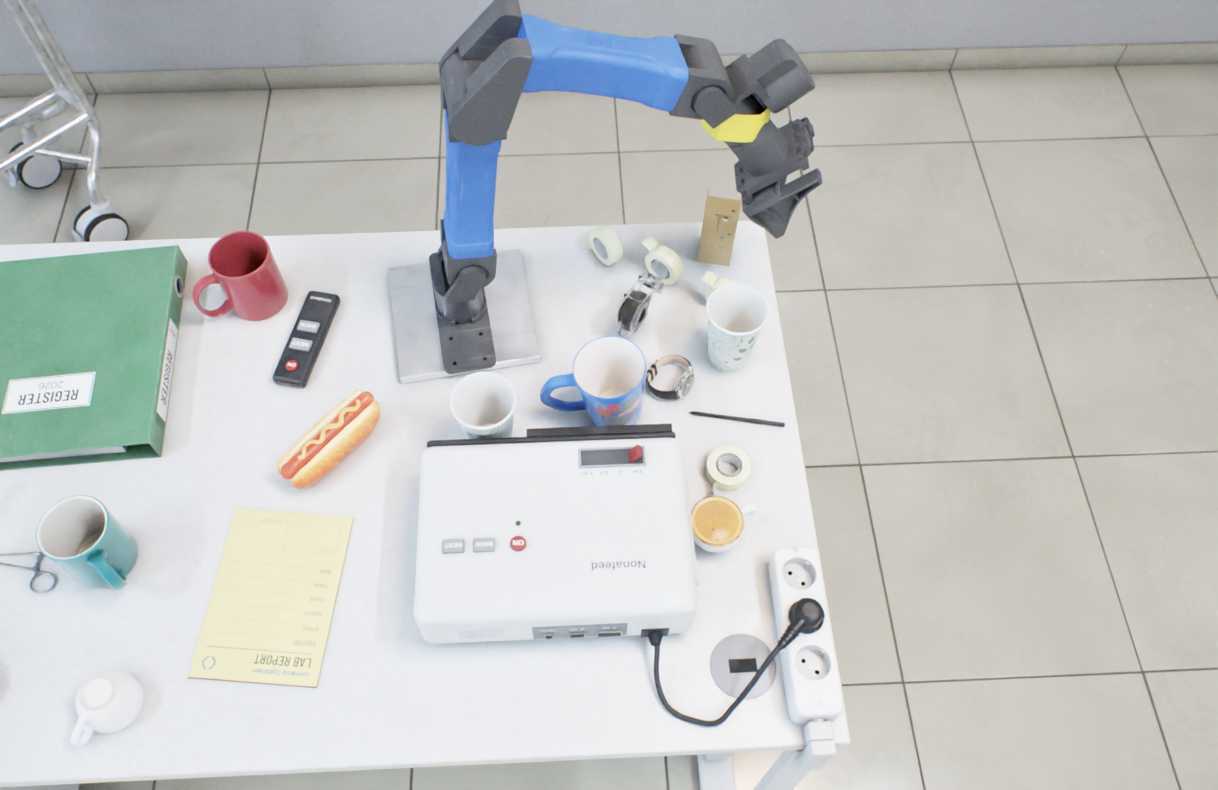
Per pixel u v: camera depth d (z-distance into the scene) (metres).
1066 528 2.055
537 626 1.107
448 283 1.311
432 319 1.377
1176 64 2.750
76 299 1.366
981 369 2.248
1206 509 2.078
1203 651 1.928
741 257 1.453
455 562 1.112
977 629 1.947
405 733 1.114
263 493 1.261
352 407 1.263
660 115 2.642
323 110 2.646
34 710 1.125
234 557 1.215
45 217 2.459
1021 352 2.271
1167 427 2.175
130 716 1.110
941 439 2.158
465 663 1.154
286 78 2.654
